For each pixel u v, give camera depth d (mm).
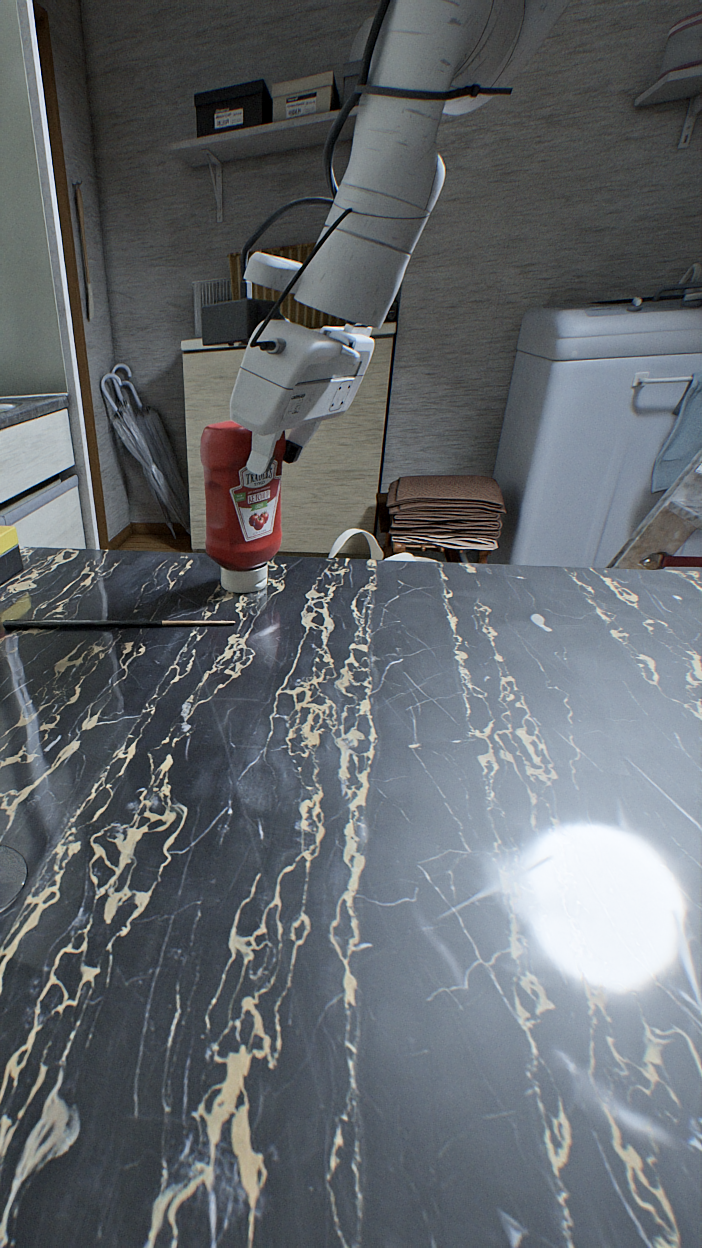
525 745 369
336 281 447
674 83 1502
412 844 308
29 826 343
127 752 396
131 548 2946
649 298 1708
